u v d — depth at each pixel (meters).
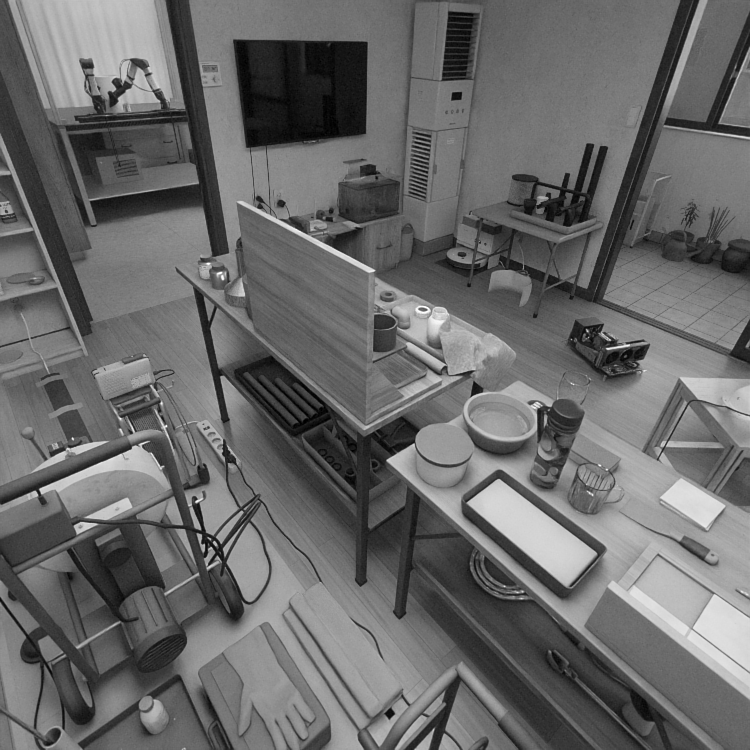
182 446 2.173
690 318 3.309
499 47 3.318
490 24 3.308
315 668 1.435
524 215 3.095
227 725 1.213
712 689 0.685
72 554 1.047
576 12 2.872
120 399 1.798
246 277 1.512
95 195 4.467
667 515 1.052
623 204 3.052
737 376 2.751
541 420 1.064
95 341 2.864
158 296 3.357
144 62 4.188
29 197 2.418
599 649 0.818
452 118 3.550
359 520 1.445
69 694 1.208
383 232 3.553
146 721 1.237
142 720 1.241
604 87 2.901
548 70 3.119
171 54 5.521
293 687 1.276
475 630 1.268
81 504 1.257
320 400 1.971
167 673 1.413
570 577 0.892
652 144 2.850
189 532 1.195
